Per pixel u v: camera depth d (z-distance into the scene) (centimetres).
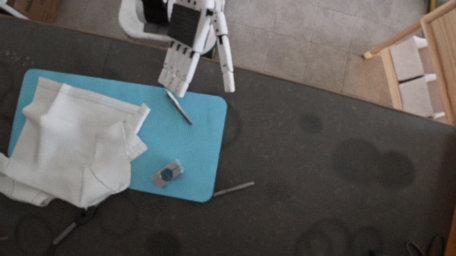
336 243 39.8
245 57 132.0
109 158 40.0
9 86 43.1
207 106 42.1
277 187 40.9
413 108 101.8
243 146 41.6
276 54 132.0
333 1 135.2
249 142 41.7
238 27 133.8
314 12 134.5
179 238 40.1
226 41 29.3
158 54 43.4
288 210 40.5
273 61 131.6
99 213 40.6
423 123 41.8
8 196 40.5
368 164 41.1
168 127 41.7
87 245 40.1
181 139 41.5
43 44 43.9
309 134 41.8
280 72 131.0
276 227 40.2
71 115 41.5
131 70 43.2
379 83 130.0
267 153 41.5
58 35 44.0
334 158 41.3
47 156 40.9
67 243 40.1
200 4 29.0
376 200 40.5
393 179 40.8
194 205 40.7
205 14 29.6
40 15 124.1
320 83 130.3
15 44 44.0
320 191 40.8
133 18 95.0
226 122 42.1
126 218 40.5
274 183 41.0
